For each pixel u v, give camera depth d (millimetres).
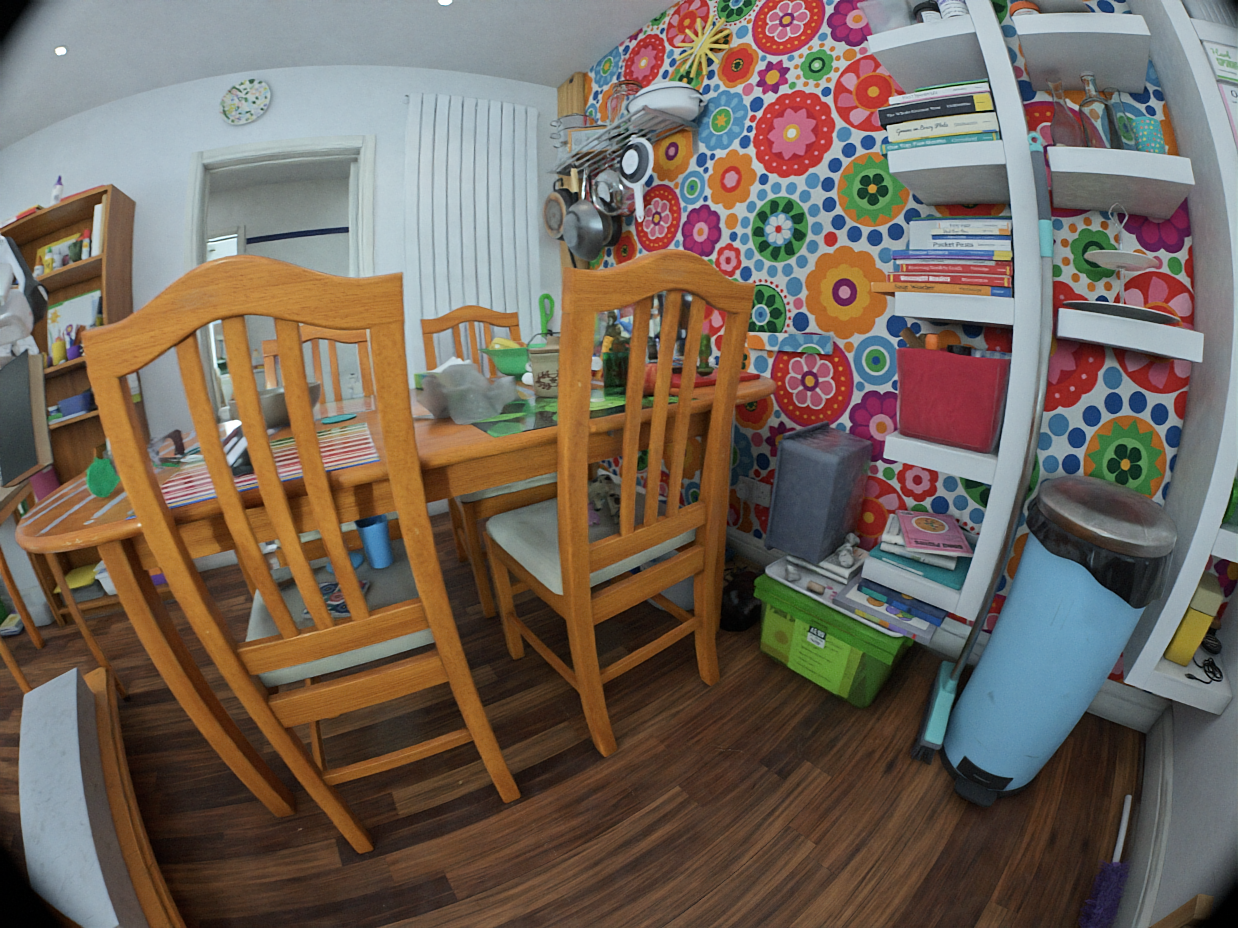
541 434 649
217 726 423
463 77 1612
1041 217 442
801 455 979
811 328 1203
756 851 547
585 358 565
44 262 540
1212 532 262
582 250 1677
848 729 800
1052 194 531
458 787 690
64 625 656
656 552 873
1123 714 477
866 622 822
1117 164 308
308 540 920
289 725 442
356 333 1267
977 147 506
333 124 1333
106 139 587
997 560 626
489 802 664
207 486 415
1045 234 445
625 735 859
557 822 631
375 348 404
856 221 995
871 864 462
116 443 240
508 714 913
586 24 1336
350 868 439
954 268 634
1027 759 456
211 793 460
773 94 1052
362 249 1599
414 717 867
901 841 489
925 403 754
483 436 626
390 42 1191
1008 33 446
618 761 787
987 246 567
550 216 1849
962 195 692
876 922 342
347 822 481
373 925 337
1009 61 373
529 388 1112
